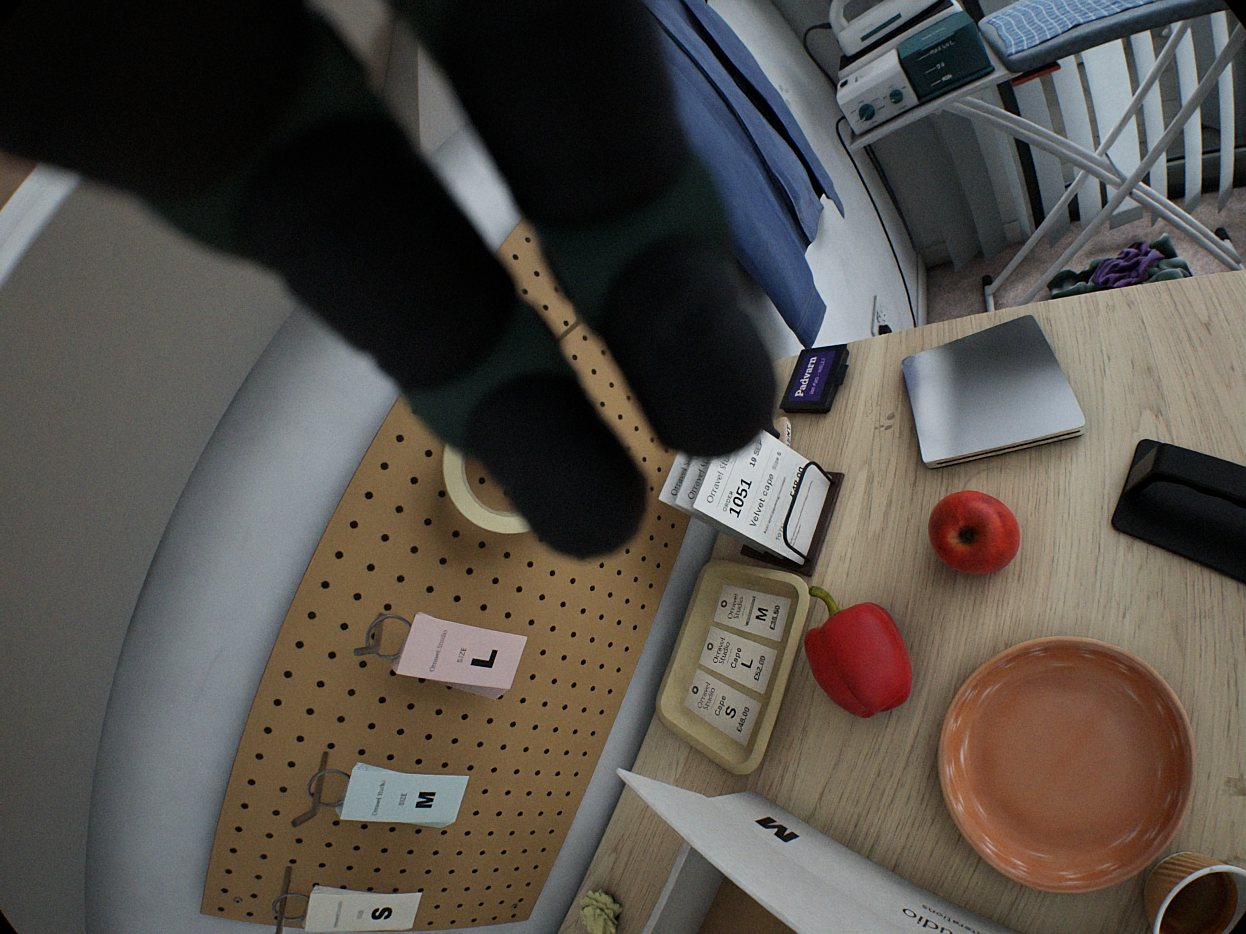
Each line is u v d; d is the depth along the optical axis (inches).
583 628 14.40
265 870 7.21
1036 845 5.14
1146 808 3.68
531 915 13.08
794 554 14.49
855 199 35.75
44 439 2.64
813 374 18.32
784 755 11.58
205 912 5.65
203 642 7.85
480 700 11.95
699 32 17.27
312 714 8.92
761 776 11.73
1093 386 8.69
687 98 15.29
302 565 9.67
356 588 9.95
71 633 3.96
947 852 6.70
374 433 10.98
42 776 2.81
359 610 9.96
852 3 25.29
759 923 8.63
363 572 10.09
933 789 7.89
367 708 9.86
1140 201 18.42
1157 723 4.35
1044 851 4.92
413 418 11.02
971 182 35.52
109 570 5.02
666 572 16.94
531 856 12.61
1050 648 6.92
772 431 17.65
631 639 15.75
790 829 9.19
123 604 5.85
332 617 9.51
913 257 49.90
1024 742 6.62
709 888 9.86
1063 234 34.10
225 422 8.49
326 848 8.47
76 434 3.25
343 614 9.70
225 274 5.31
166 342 4.62
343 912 7.14
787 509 14.52
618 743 16.19
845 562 13.51
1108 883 3.23
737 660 14.74
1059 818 5.08
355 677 9.75
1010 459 10.29
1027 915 4.39
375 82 5.57
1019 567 8.90
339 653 9.55
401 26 4.64
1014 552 8.29
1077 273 31.52
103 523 4.50
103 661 5.26
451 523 11.66
